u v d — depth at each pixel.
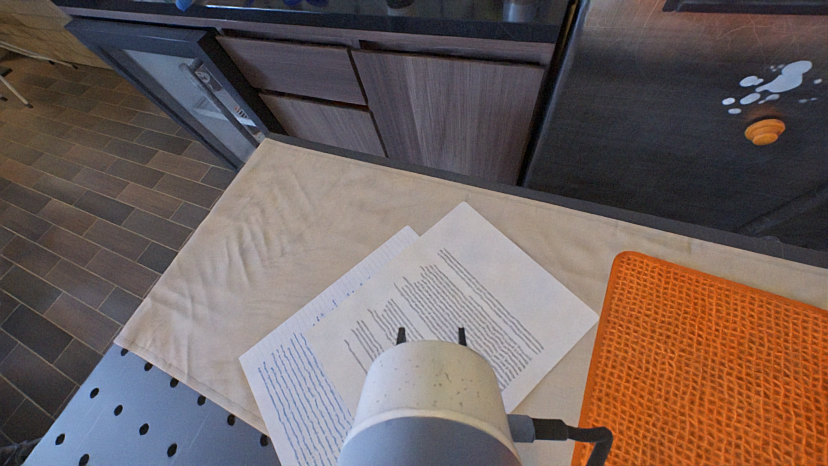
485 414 0.123
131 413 0.358
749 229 0.455
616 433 0.273
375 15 0.531
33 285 1.589
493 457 0.099
